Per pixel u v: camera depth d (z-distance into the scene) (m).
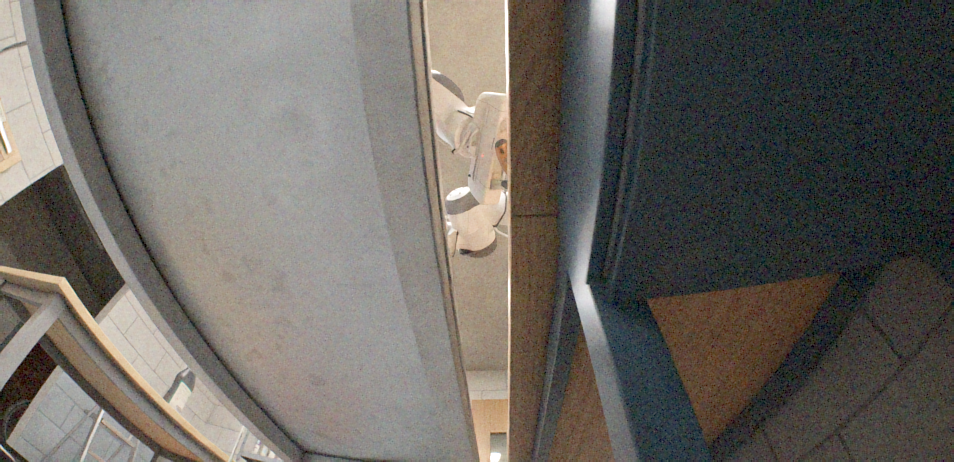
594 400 0.578
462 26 1.661
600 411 0.604
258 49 0.220
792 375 0.533
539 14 0.264
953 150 0.159
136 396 0.622
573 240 0.276
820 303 0.476
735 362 0.547
